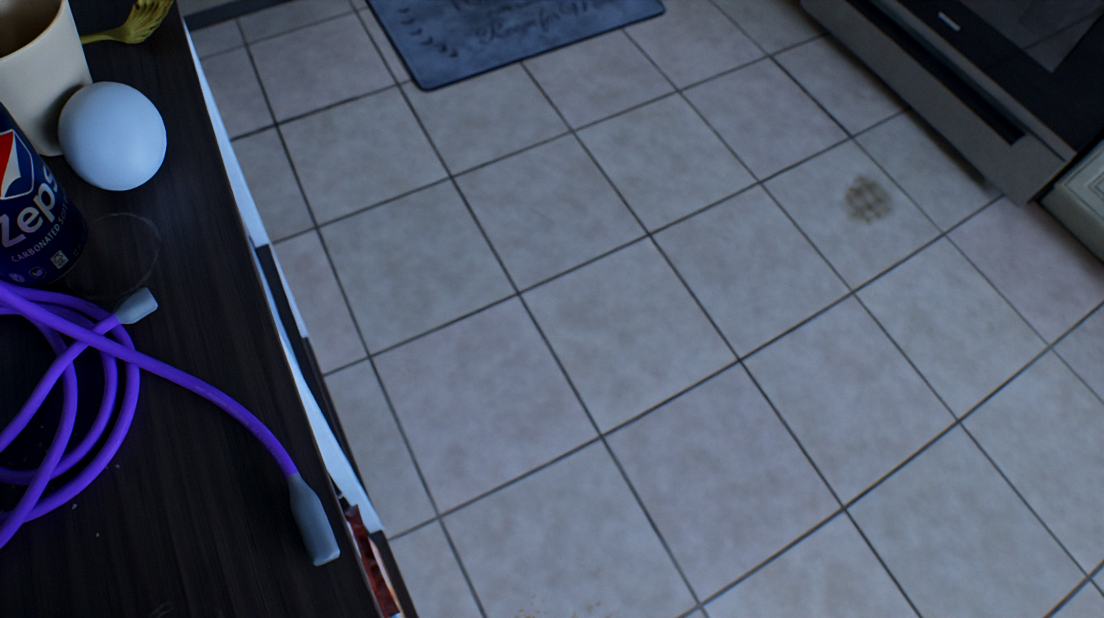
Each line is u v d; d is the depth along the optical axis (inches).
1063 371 44.96
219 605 10.74
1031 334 47.02
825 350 47.14
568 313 49.67
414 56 66.68
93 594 10.74
